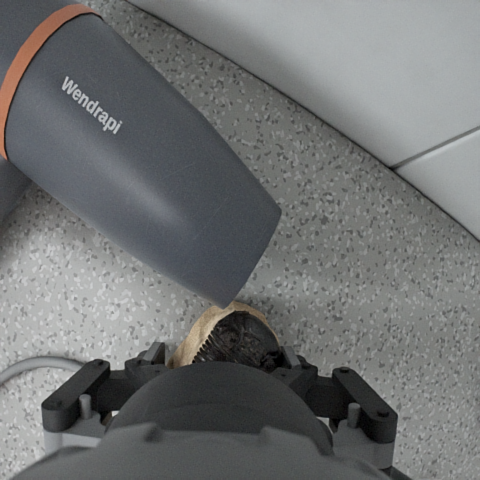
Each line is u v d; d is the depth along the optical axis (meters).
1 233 0.234
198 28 0.242
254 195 0.187
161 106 0.176
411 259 0.263
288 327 0.252
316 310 0.254
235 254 0.179
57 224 0.239
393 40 0.159
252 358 0.205
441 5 0.126
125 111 0.168
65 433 0.131
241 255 0.180
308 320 0.253
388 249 0.261
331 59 0.198
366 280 0.258
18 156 0.177
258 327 0.213
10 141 0.173
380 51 0.170
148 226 0.175
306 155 0.257
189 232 0.176
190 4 0.221
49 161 0.171
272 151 0.255
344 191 0.259
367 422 0.137
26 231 0.236
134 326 0.241
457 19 0.126
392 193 0.263
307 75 0.225
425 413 0.260
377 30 0.159
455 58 0.144
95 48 0.170
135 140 0.168
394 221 0.262
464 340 0.266
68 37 0.166
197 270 0.183
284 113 0.257
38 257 0.236
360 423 0.144
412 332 0.261
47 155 0.170
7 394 0.230
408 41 0.153
